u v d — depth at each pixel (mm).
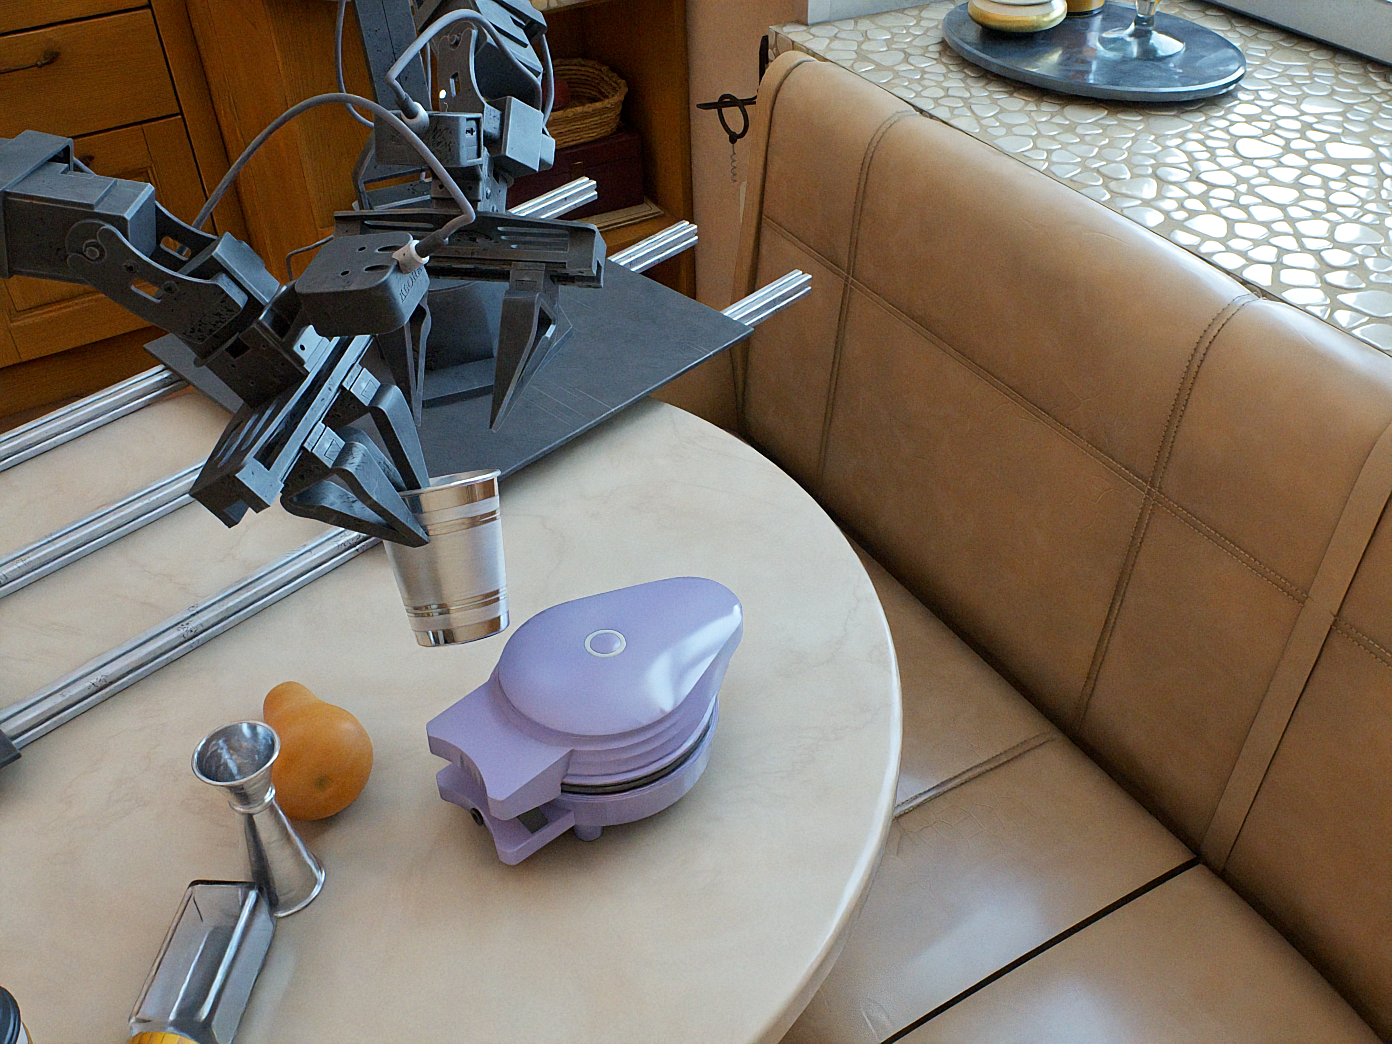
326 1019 725
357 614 966
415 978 742
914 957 1061
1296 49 1433
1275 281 1076
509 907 774
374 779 850
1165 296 1046
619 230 1930
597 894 779
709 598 837
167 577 1003
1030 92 1370
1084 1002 1028
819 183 1368
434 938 760
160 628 932
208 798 843
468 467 1051
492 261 762
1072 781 1194
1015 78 1367
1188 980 1042
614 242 1903
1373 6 1361
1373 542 938
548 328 786
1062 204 1137
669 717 768
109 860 809
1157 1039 1004
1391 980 1007
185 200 2398
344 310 611
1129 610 1150
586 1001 728
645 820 818
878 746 857
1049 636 1246
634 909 770
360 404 702
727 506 1046
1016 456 1220
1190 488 1059
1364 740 979
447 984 738
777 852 797
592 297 1243
